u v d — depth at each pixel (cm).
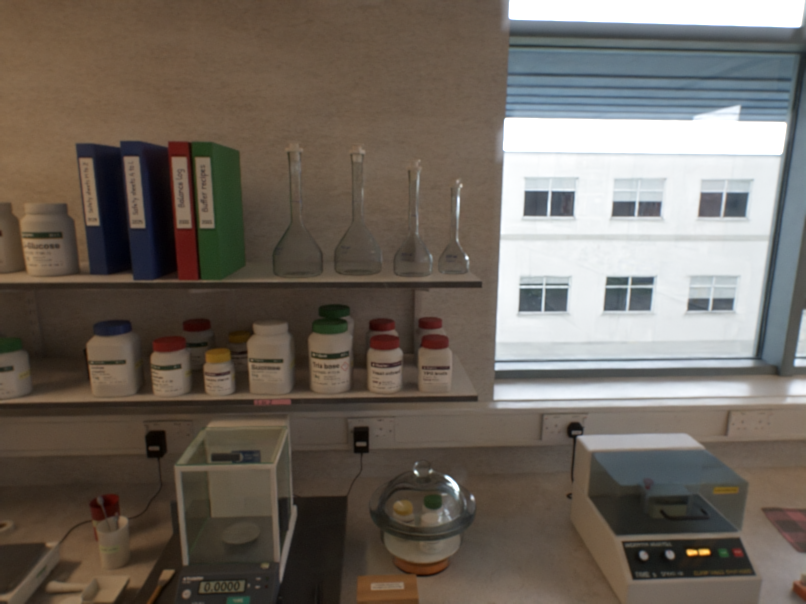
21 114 151.2
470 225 165.3
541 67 214.9
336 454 178.1
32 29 147.0
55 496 167.7
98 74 150.3
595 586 130.9
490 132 159.9
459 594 127.9
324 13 150.6
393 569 136.3
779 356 202.9
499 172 162.5
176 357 132.1
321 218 162.1
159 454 163.3
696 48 185.7
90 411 167.2
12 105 150.6
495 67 156.3
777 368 203.9
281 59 152.4
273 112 155.1
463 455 181.0
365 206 162.2
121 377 131.9
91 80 150.5
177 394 133.6
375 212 162.7
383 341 134.3
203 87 152.6
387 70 154.7
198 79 152.1
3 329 163.1
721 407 176.5
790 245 197.2
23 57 148.3
